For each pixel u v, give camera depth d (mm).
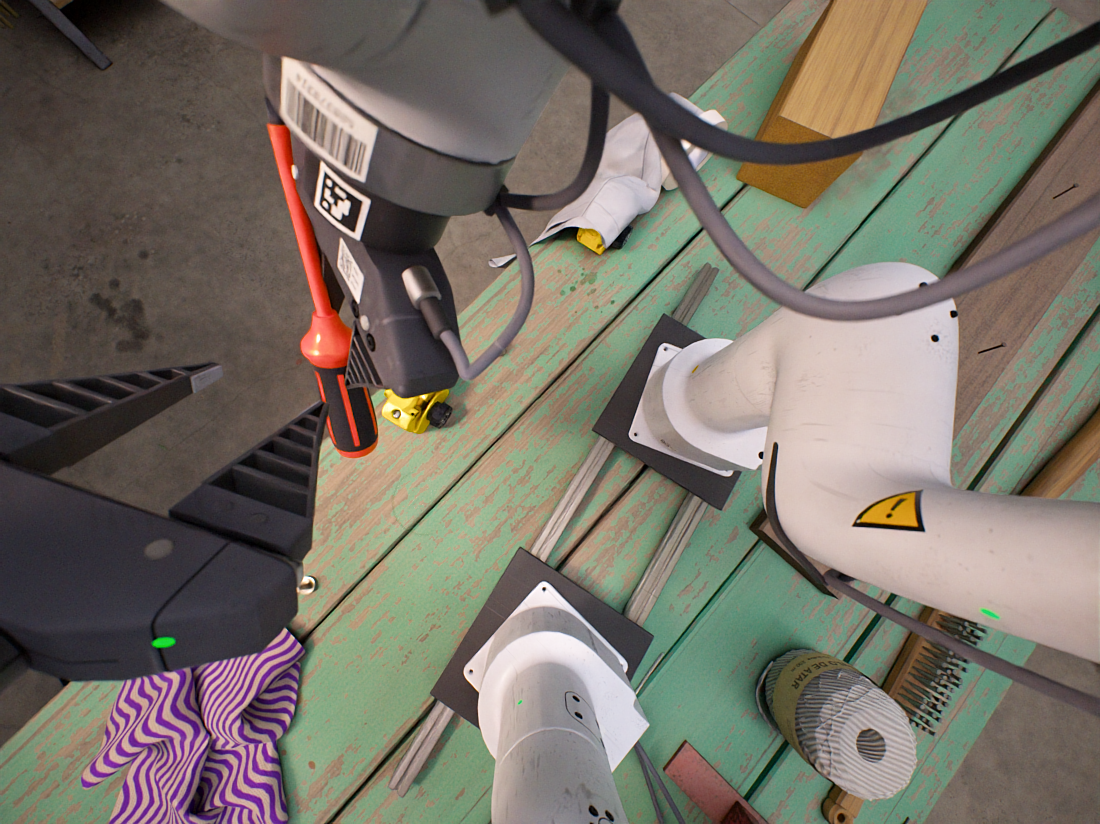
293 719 427
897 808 424
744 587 461
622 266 529
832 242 542
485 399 493
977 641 456
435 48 81
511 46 90
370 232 139
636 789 422
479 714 341
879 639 454
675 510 474
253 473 141
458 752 425
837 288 216
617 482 479
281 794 405
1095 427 485
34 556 94
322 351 219
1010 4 622
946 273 537
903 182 562
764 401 280
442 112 98
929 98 587
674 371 399
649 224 541
